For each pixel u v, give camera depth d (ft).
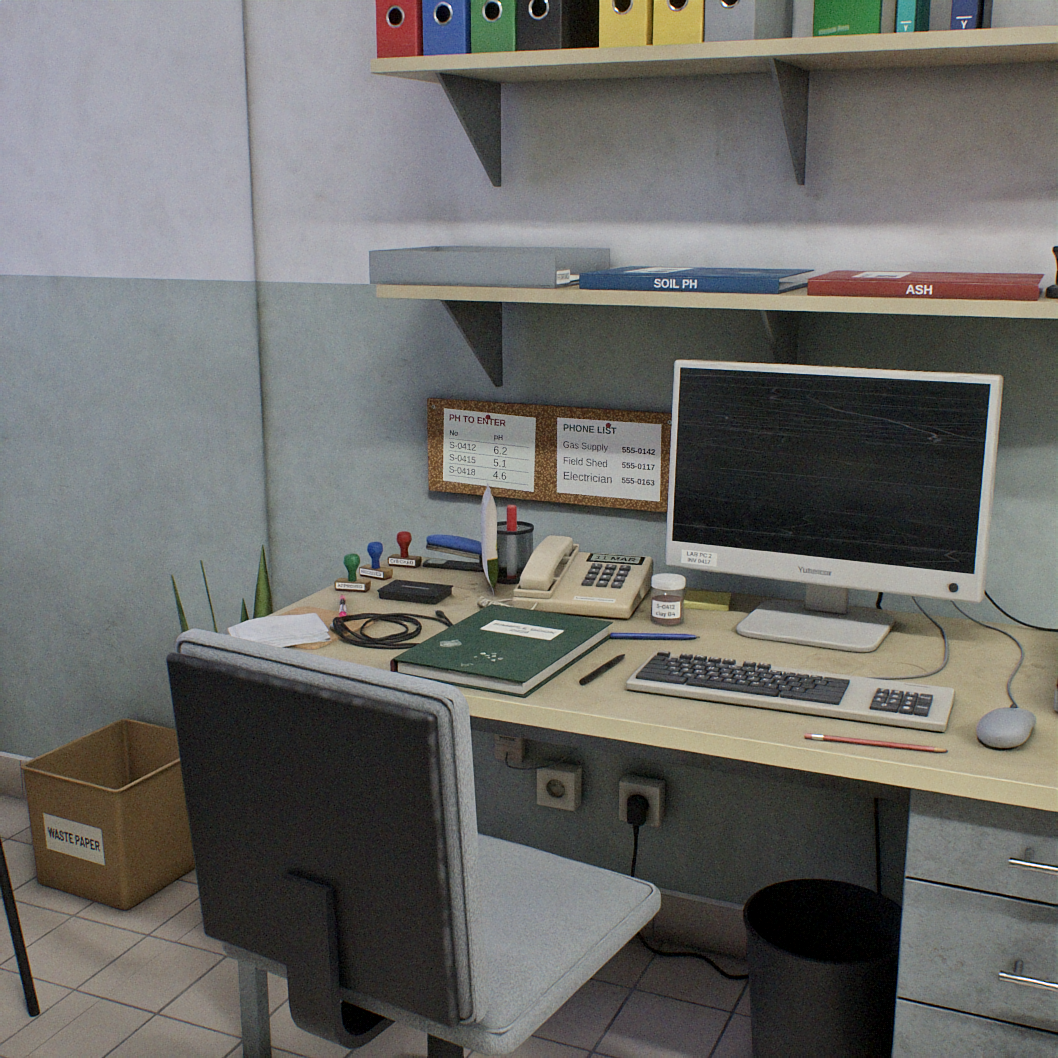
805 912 7.612
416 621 7.244
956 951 5.637
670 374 7.950
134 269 9.342
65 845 9.266
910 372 6.686
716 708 6.072
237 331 9.109
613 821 8.750
